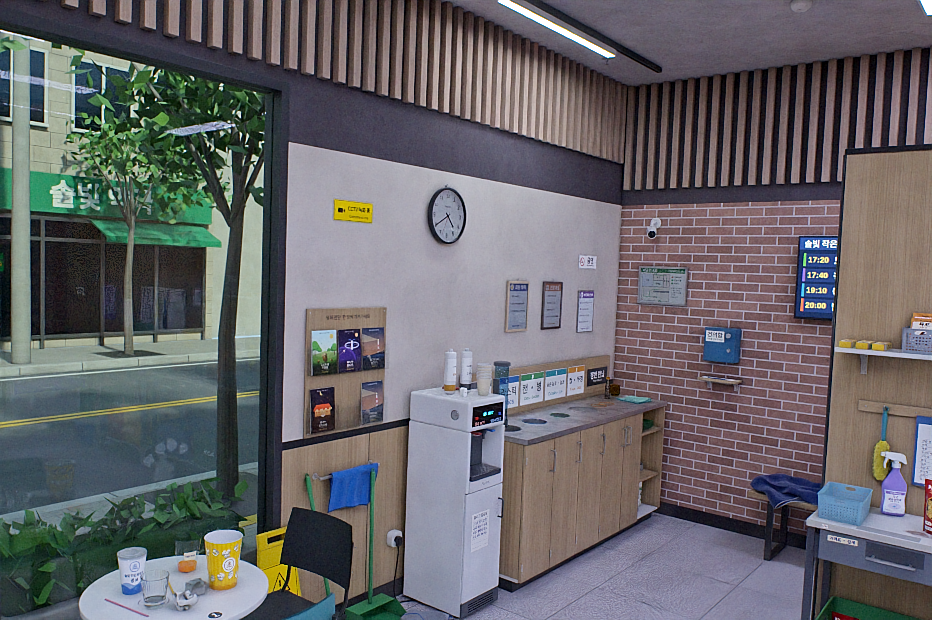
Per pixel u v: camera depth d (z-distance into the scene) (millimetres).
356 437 3808
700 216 5463
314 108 3456
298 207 3424
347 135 3623
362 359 3771
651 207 5706
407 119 3938
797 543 5084
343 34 3508
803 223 5010
